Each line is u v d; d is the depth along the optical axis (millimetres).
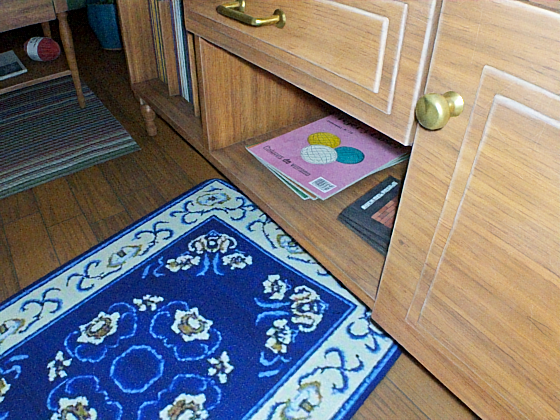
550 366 334
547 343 330
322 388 627
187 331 701
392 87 378
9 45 1983
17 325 691
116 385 618
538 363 344
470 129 327
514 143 296
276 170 784
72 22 2273
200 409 596
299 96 917
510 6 265
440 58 329
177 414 588
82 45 1918
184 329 704
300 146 842
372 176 797
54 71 1264
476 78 309
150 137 1218
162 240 871
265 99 865
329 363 661
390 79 375
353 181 751
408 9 334
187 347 677
